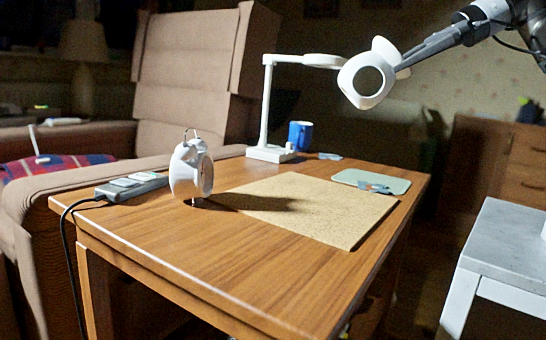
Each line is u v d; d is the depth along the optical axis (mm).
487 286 342
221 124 1115
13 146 957
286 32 3084
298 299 314
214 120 1138
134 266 435
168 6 2018
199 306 378
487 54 2290
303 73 3070
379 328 1060
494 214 511
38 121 1267
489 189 2072
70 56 1397
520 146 1931
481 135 2041
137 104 1328
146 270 421
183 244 394
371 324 934
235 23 1074
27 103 1468
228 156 955
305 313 294
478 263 344
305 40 3002
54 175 597
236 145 1103
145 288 715
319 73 2990
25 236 524
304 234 455
